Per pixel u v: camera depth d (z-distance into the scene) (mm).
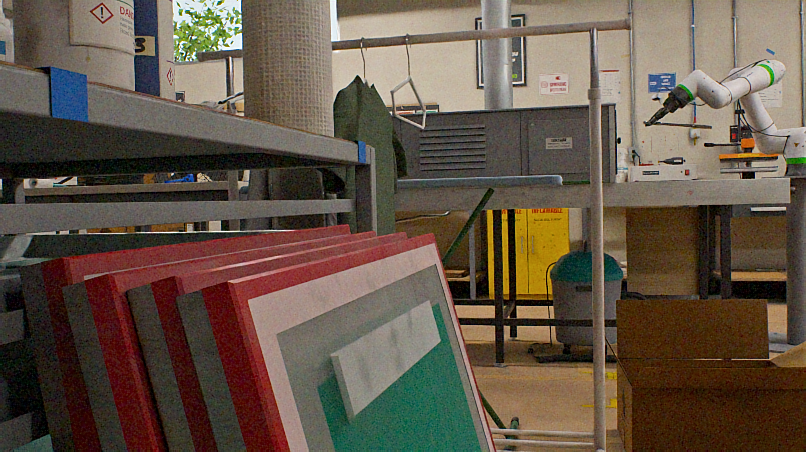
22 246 1262
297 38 1012
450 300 979
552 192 3599
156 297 454
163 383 456
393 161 2236
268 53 1011
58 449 480
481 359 3880
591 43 1864
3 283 489
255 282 458
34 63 544
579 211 6413
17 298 501
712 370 2054
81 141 931
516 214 5780
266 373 439
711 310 2607
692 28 6108
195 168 1251
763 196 3381
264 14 1010
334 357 522
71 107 491
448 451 770
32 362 546
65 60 543
